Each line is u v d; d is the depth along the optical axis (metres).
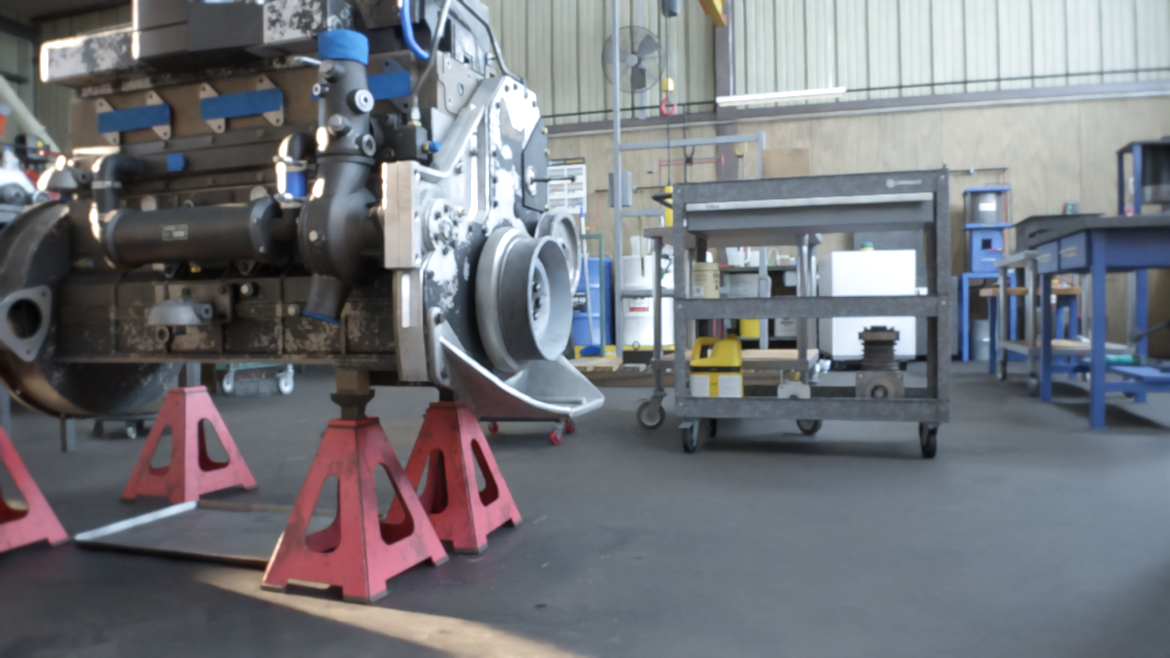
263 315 1.711
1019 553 1.725
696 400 3.018
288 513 2.169
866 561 1.705
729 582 1.596
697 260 3.463
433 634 1.358
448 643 1.320
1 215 2.943
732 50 8.613
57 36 11.808
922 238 8.053
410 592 1.565
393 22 1.641
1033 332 4.581
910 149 8.142
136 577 1.655
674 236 3.018
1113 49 7.717
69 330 1.893
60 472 2.783
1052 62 7.892
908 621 1.371
